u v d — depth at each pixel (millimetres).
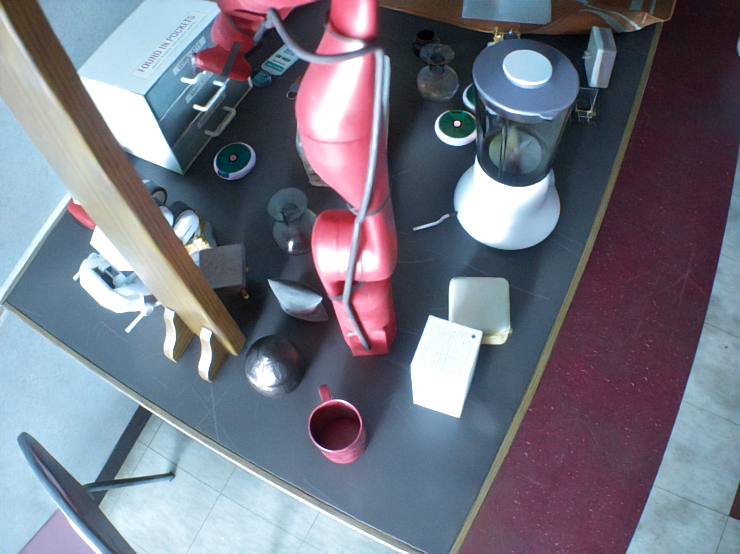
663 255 2096
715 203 2174
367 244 781
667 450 1790
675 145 2310
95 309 1151
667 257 2091
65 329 1138
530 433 1870
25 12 424
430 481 958
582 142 1225
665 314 1996
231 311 1123
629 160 2292
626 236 2144
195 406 1047
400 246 1152
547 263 1110
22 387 1366
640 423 1841
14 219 1171
